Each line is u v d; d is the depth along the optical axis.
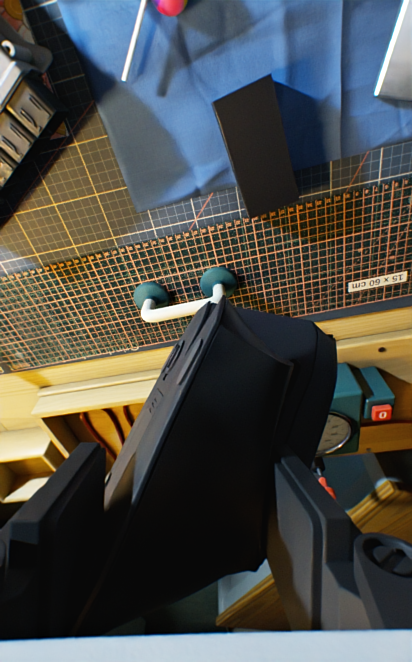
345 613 0.051
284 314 0.425
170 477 0.075
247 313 0.111
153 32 0.264
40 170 0.326
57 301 0.415
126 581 0.069
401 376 0.468
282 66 0.276
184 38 0.266
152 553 0.073
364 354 0.444
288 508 0.072
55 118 0.292
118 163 0.321
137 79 0.282
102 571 0.063
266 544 0.089
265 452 0.084
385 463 0.800
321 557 0.059
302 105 0.292
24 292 0.408
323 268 0.386
